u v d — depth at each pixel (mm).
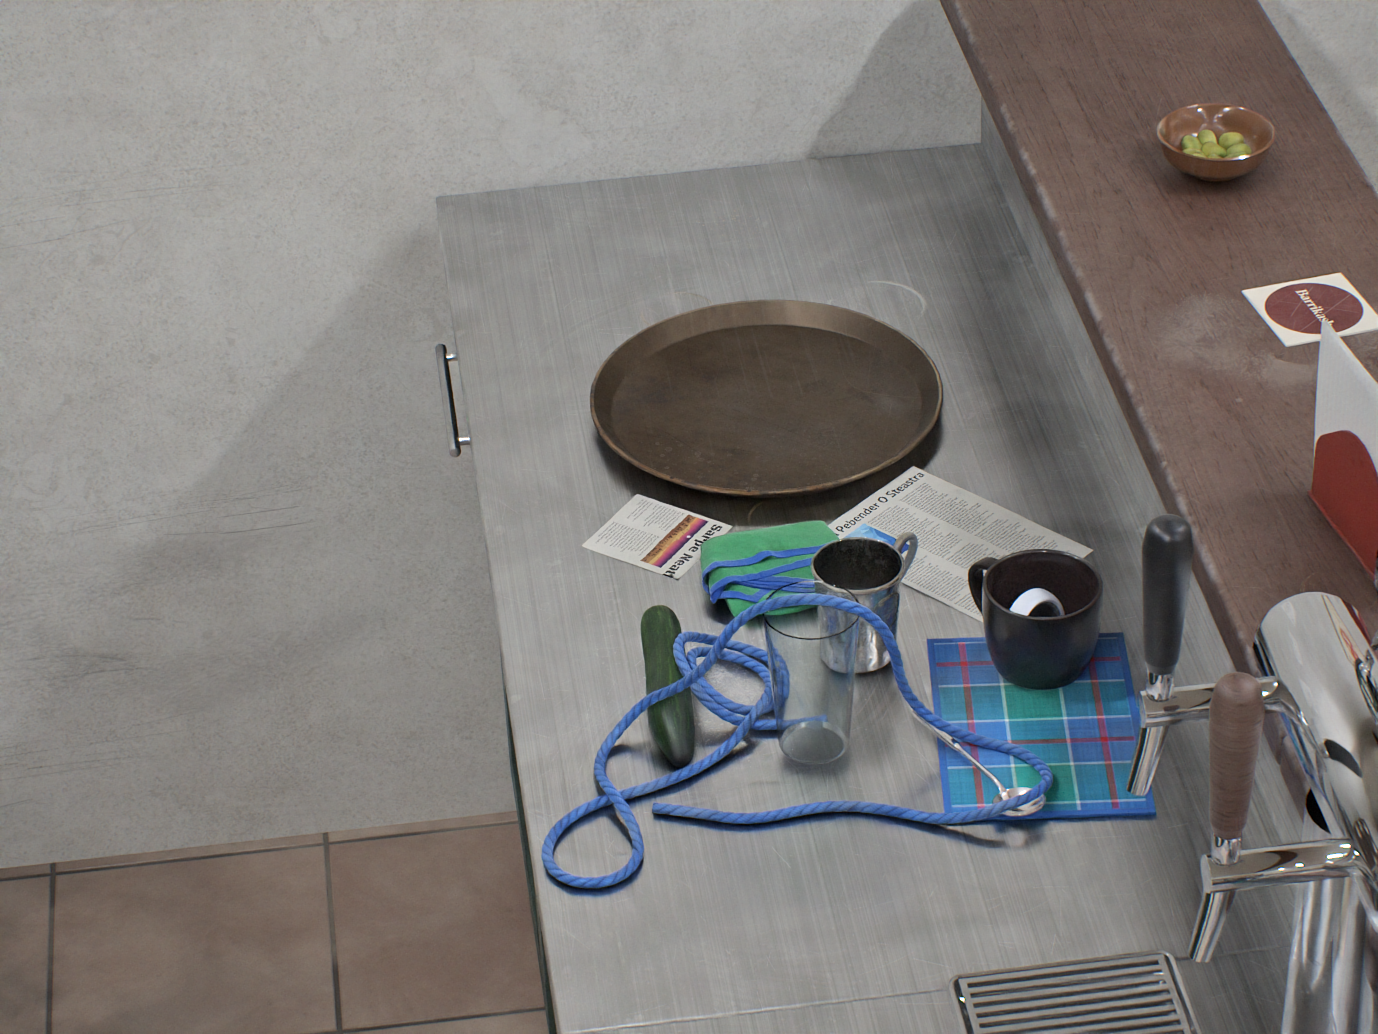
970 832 2689
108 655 3900
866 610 2680
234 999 3859
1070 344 3269
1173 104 3220
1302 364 2835
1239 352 2854
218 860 4063
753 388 3233
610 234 3491
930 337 3301
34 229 3562
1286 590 2574
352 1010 3837
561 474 3131
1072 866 2650
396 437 3776
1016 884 2636
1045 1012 2479
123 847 4070
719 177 3580
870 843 2684
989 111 3288
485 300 3393
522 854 4050
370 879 4023
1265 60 3287
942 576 2973
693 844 2691
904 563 2832
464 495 3834
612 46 3525
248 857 4065
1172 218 3043
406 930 3945
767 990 2549
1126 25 3360
